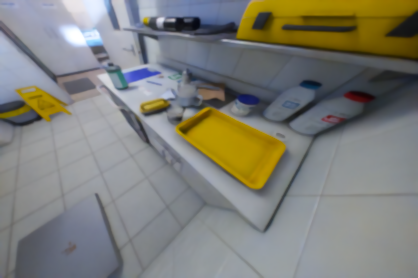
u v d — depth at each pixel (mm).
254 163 382
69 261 665
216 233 427
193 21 581
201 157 403
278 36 313
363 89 402
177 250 563
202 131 489
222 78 757
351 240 156
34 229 815
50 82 1630
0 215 875
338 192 222
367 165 224
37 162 1190
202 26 675
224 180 347
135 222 838
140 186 1015
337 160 290
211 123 524
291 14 276
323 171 294
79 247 705
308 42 282
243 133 479
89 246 708
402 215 142
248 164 380
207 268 312
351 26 222
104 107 1896
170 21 550
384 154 218
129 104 648
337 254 155
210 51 731
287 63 504
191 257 417
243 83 675
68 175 1090
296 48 285
